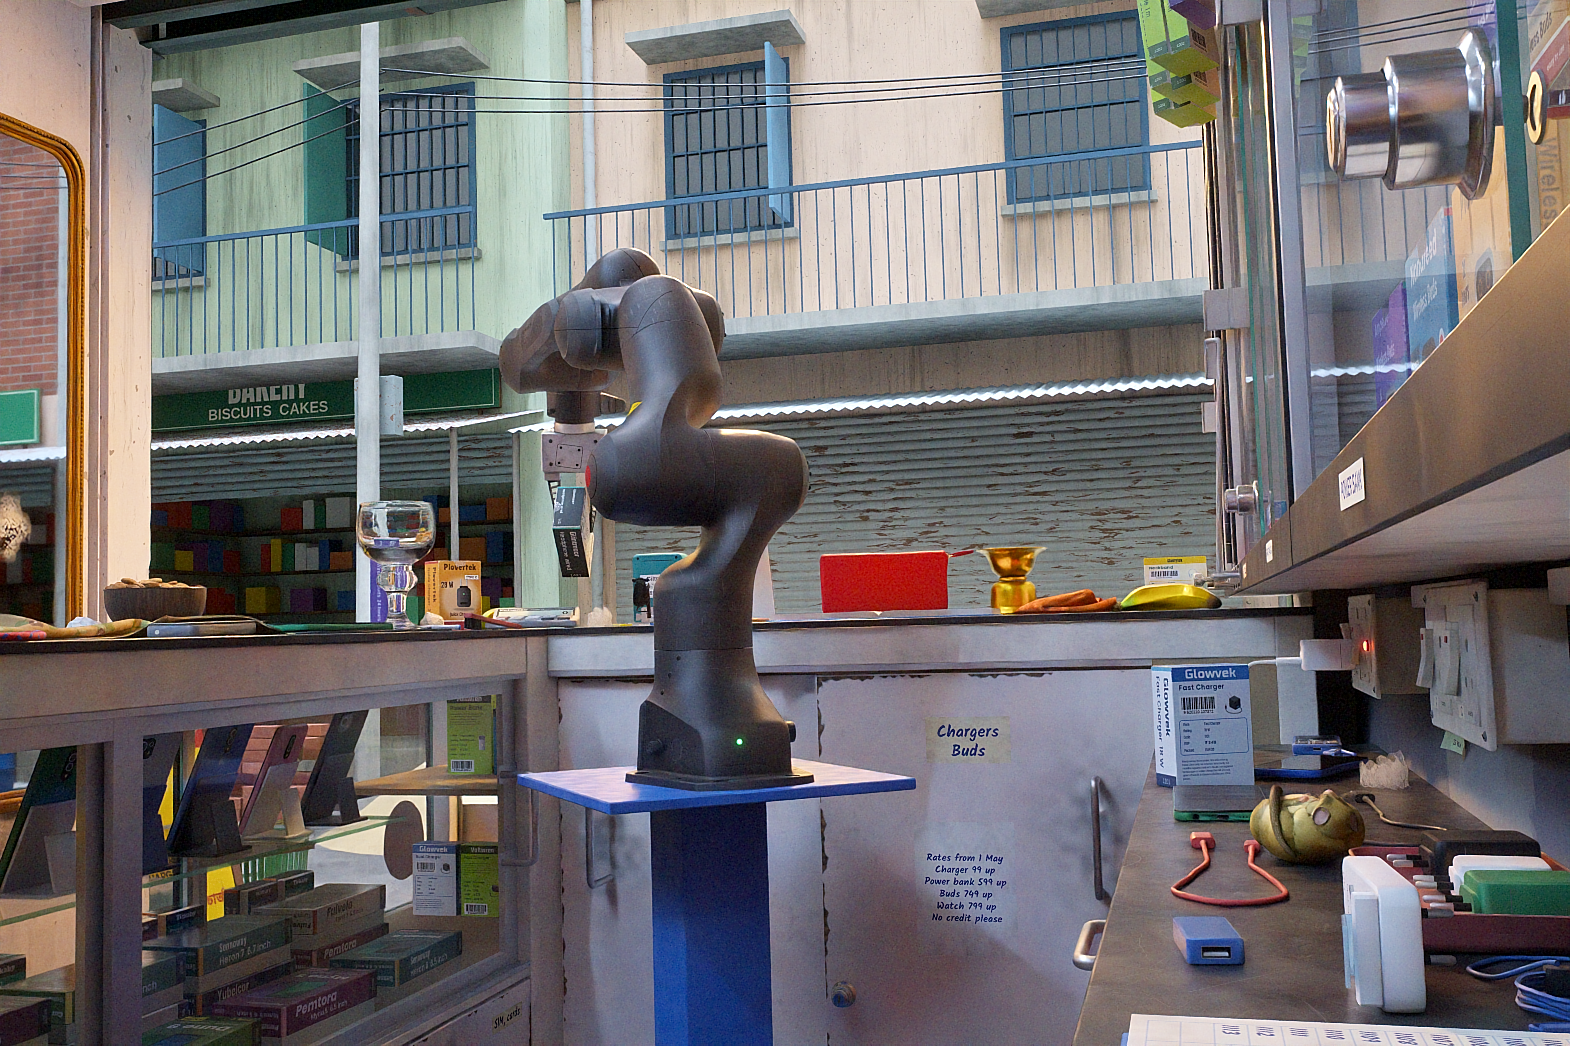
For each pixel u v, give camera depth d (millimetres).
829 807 1938
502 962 1923
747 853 1581
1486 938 669
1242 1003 602
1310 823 904
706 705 1533
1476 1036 513
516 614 2305
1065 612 1947
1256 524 1345
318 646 1522
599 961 2036
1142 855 979
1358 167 296
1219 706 1351
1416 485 350
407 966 1808
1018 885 1865
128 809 1247
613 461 1566
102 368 3024
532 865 1977
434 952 1762
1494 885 687
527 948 1966
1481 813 1109
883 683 1929
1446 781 1261
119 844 1235
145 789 1629
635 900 2027
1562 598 782
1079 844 1847
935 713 1907
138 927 1252
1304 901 809
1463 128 284
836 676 1945
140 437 3139
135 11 3038
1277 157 795
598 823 2048
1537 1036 511
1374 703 1746
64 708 1177
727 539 1602
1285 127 786
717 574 1586
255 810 1850
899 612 1950
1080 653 1852
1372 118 290
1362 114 291
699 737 1505
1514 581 957
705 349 1708
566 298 1844
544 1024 1990
